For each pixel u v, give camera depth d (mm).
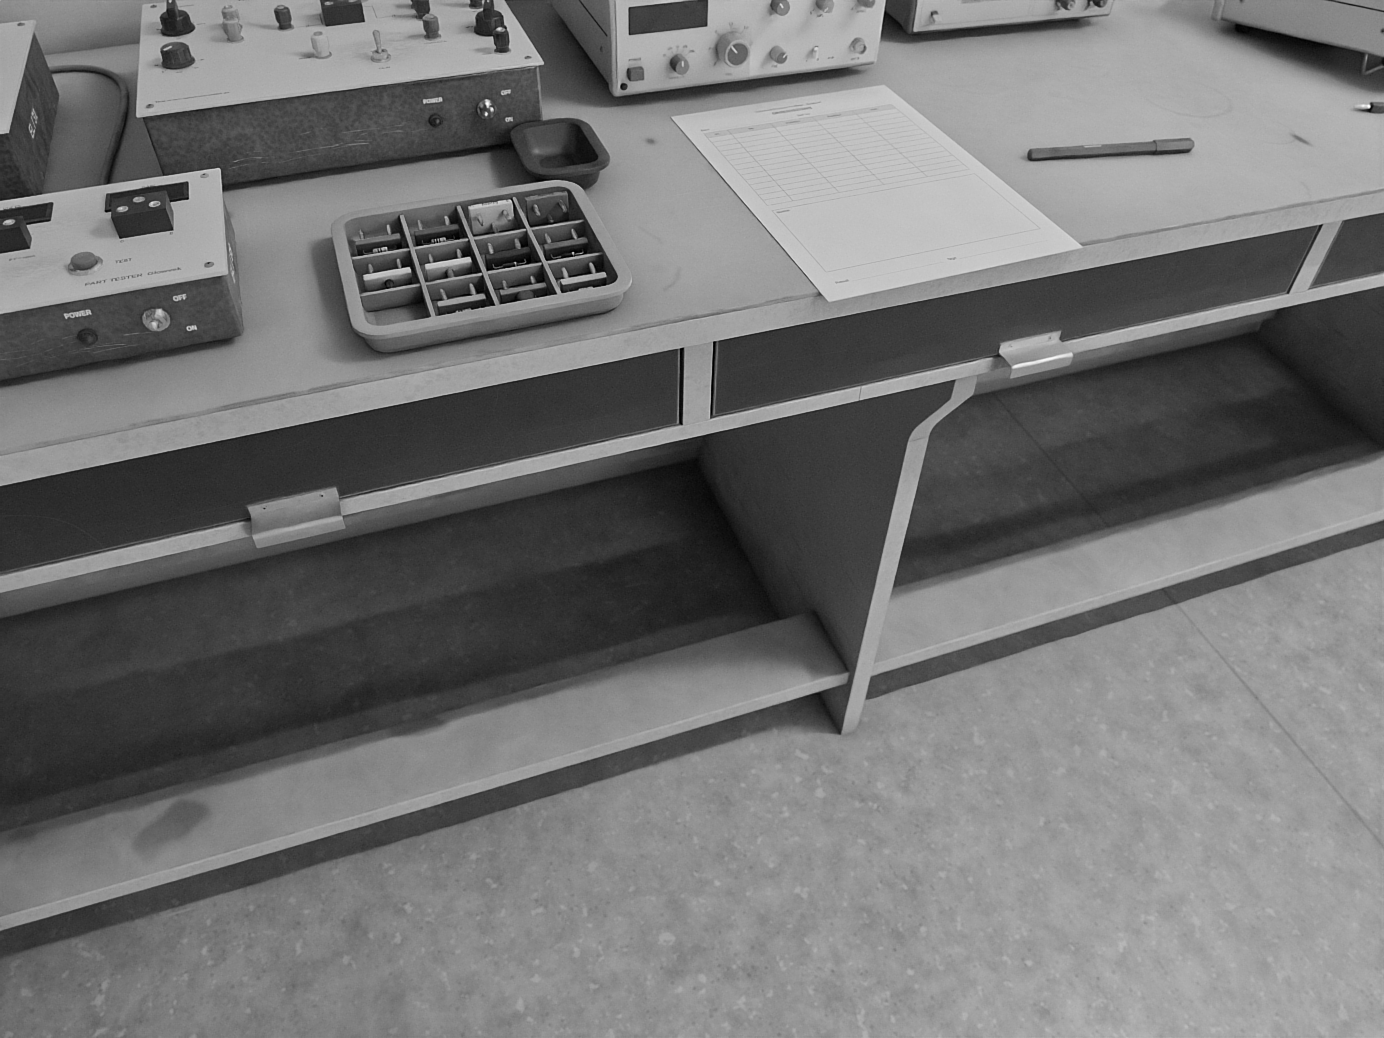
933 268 729
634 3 837
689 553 1522
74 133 847
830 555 1205
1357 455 1713
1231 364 1880
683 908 1149
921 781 1268
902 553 1532
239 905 1137
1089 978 1104
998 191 810
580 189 752
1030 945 1128
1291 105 945
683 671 1228
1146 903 1164
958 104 922
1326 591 1499
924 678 1376
